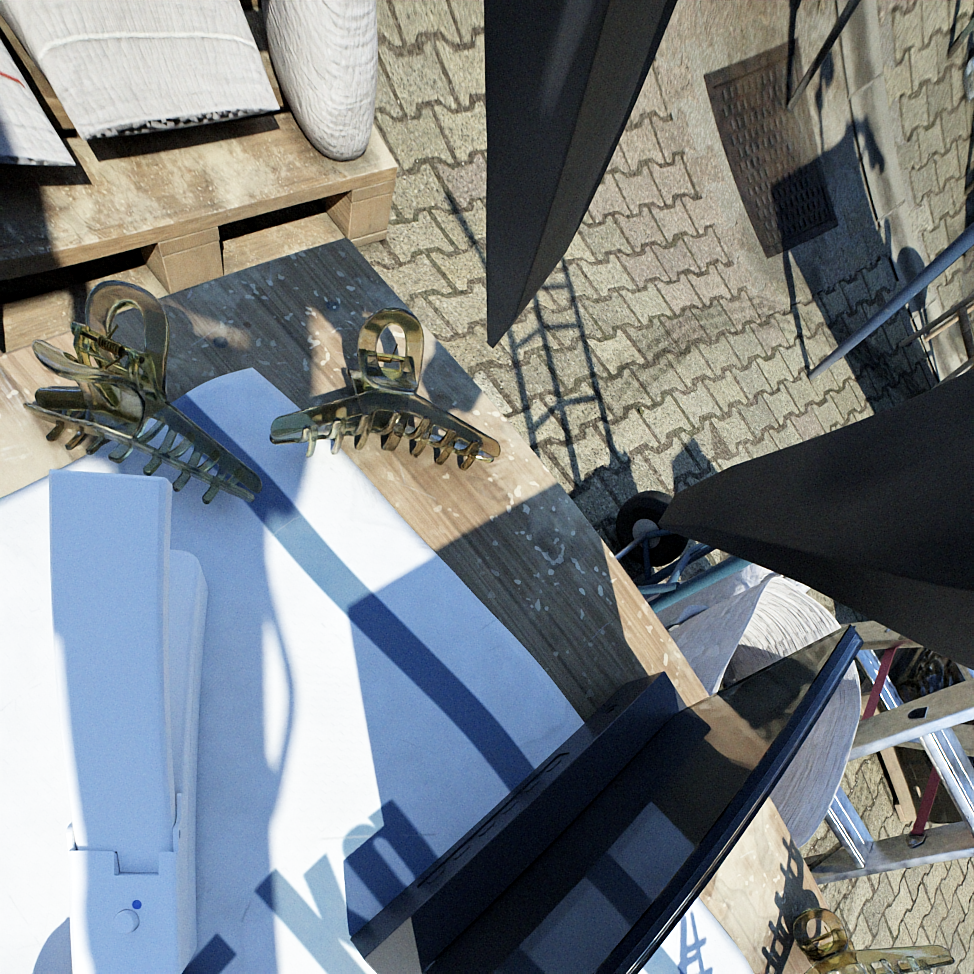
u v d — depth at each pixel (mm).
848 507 62
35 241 679
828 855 1098
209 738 168
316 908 176
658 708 202
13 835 143
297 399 188
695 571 1299
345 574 188
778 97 1720
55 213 692
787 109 1739
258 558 177
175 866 134
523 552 218
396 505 199
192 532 169
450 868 173
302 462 185
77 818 124
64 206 698
